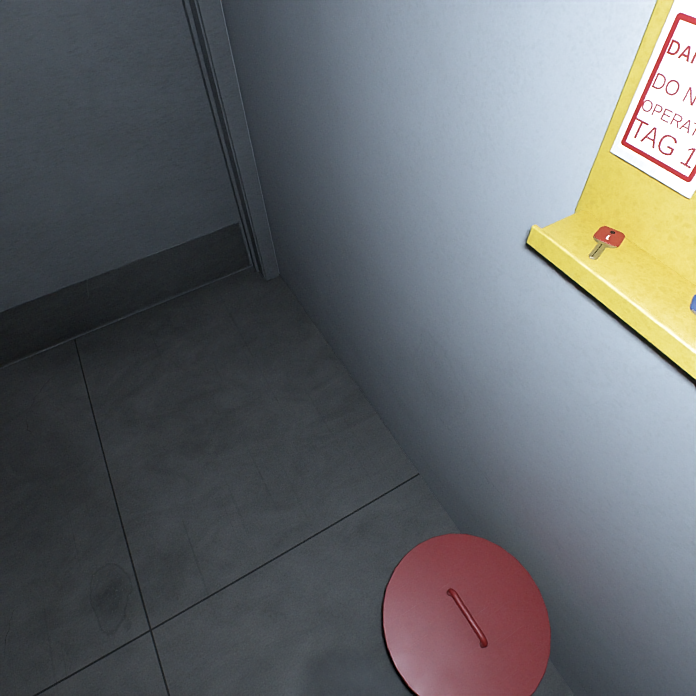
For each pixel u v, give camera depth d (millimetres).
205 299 1921
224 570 1282
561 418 682
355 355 1500
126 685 1125
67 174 1394
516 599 881
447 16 544
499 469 932
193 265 1856
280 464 1467
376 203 917
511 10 465
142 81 1325
